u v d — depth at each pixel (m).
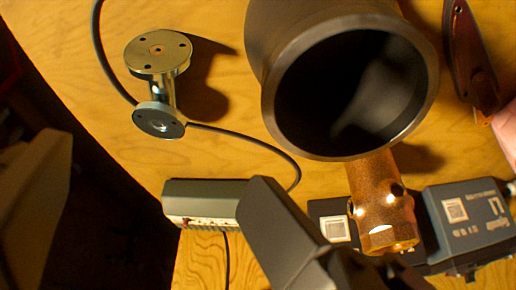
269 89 0.074
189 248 0.440
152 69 0.120
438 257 0.264
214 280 0.388
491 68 0.130
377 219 0.165
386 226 0.157
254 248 0.067
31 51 0.138
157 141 0.241
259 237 0.067
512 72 0.141
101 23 0.131
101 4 0.120
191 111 0.205
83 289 1.709
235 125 0.219
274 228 0.062
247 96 0.190
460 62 0.136
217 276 0.393
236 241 0.438
